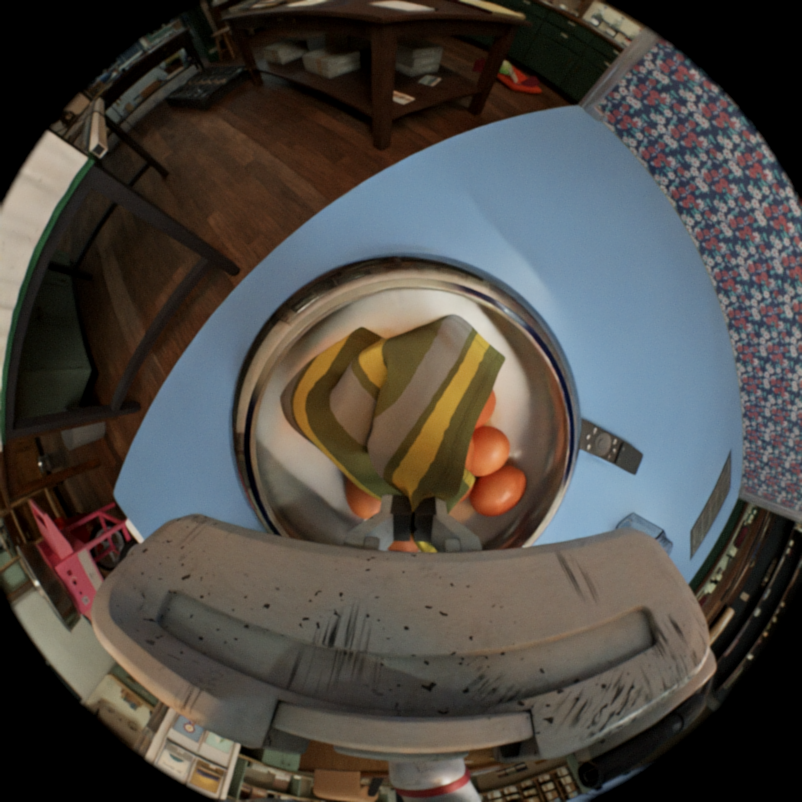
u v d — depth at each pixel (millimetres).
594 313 274
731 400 327
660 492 312
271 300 249
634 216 268
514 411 243
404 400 155
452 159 246
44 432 393
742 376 306
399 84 709
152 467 251
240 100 812
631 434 293
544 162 252
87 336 891
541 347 153
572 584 56
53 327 552
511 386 240
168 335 967
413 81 710
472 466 212
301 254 247
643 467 301
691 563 373
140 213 348
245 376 158
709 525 361
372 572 68
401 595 60
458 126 964
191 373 248
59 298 611
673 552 344
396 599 59
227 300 245
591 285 271
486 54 863
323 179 960
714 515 360
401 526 112
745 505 535
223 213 933
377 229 250
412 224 252
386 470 137
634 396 288
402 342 165
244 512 265
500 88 931
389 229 251
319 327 216
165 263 926
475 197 253
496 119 967
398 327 233
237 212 941
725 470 345
